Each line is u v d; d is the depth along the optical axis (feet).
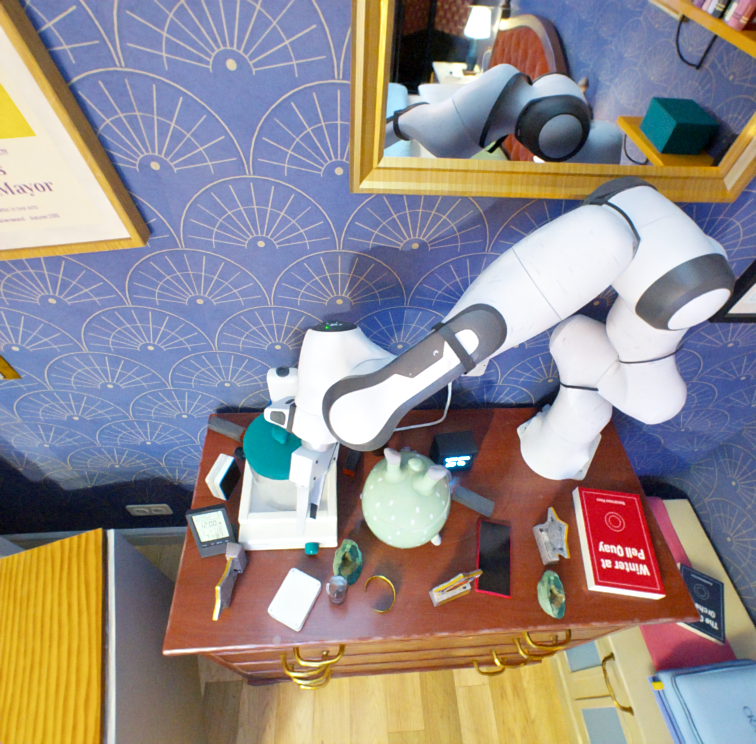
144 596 4.061
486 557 3.048
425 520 2.610
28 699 2.987
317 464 2.319
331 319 3.014
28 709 2.957
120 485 4.726
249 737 4.899
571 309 1.731
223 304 2.847
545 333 3.262
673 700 3.845
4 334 2.929
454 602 2.891
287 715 5.032
